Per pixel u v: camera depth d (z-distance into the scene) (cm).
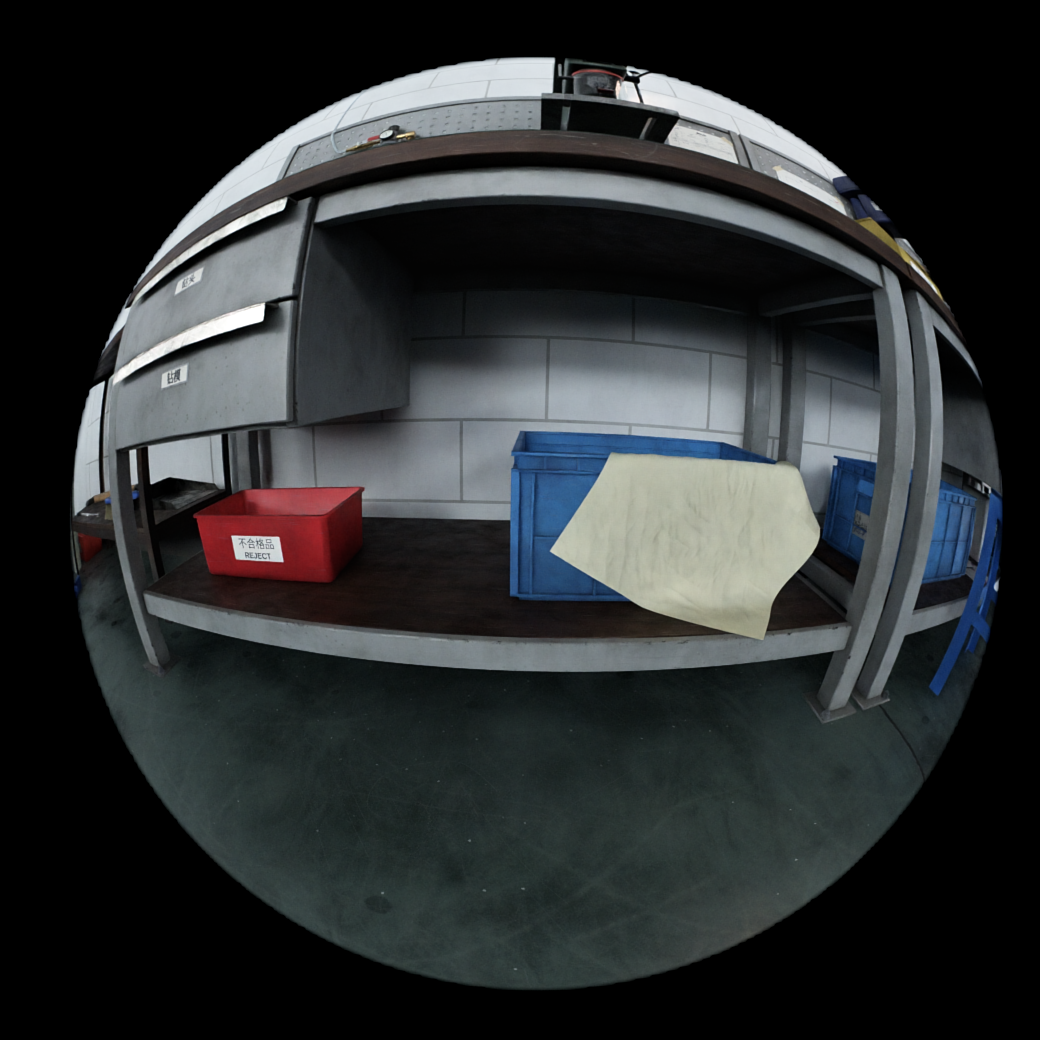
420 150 33.9
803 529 60.3
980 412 56.2
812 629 56.4
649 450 89.5
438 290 89.1
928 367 41.9
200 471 107.8
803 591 69.3
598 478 60.0
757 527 62.3
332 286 49.9
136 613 54.5
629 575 64.4
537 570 65.6
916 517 50.7
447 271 87.6
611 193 39.0
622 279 88.2
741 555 64.0
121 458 47.7
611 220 55.8
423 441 106.6
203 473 108.0
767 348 90.8
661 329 98.5
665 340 99.3
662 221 53.2
